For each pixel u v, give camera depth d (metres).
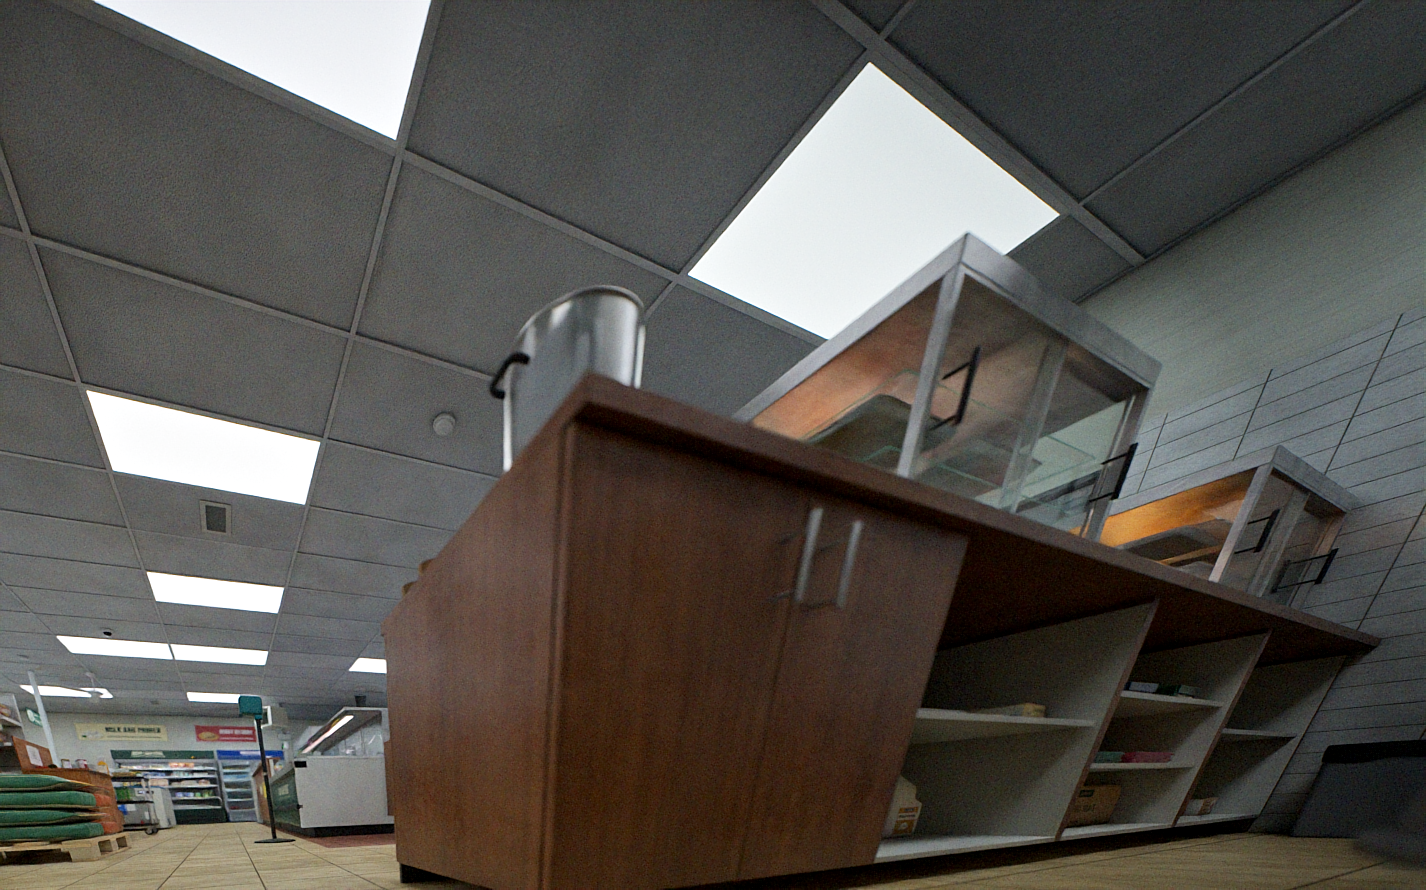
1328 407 1.588
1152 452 1.883
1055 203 1.639
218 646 5.721
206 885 1.397
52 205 1.556
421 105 1.361
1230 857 1.259
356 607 4.741
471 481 2.954
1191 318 1.773
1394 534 1.530
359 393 2.299
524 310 1.940
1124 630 1.115
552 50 1.269
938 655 1.402
